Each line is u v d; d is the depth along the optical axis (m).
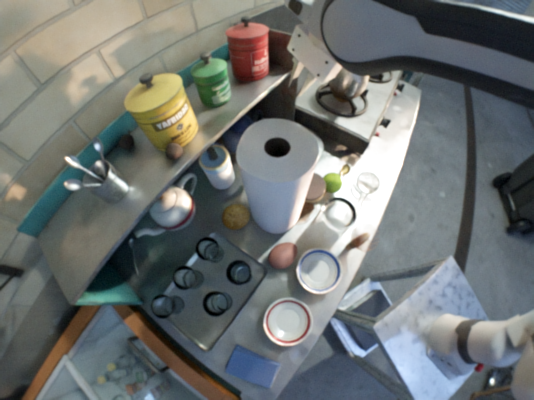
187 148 0.371
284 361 0.388
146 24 0.319
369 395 0.884
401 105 0.793
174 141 0.349
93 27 0.238
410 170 1.655
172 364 0.387
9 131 0.197
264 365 0.368
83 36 0.233
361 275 1.262
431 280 0.526
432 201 1.511
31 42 0.166
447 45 0.104
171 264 0.491
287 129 0.332
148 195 0.325
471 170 1.674
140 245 0.512
